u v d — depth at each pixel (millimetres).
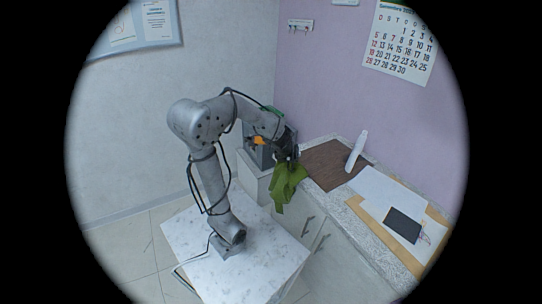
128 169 1221
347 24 780
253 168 1391
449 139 560
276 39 1263
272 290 461
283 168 788
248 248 555
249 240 577
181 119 250
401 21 571
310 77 1105
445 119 557
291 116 1400
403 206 629
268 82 1439
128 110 1021
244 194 727
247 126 1340
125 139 1102
